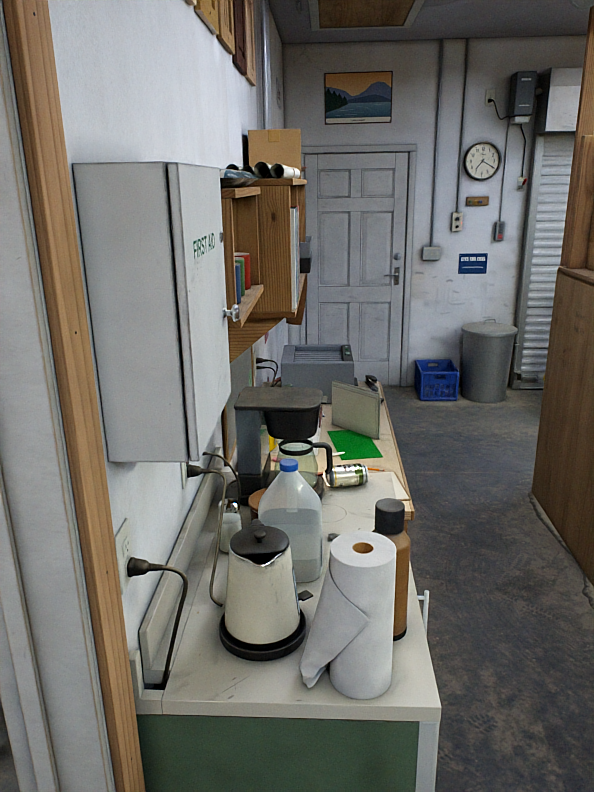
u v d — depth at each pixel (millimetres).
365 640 1103
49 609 929
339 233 5411
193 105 1697
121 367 982
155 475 1325
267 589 1214
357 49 4949
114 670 1018
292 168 2162
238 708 1150
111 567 1003
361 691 1138
